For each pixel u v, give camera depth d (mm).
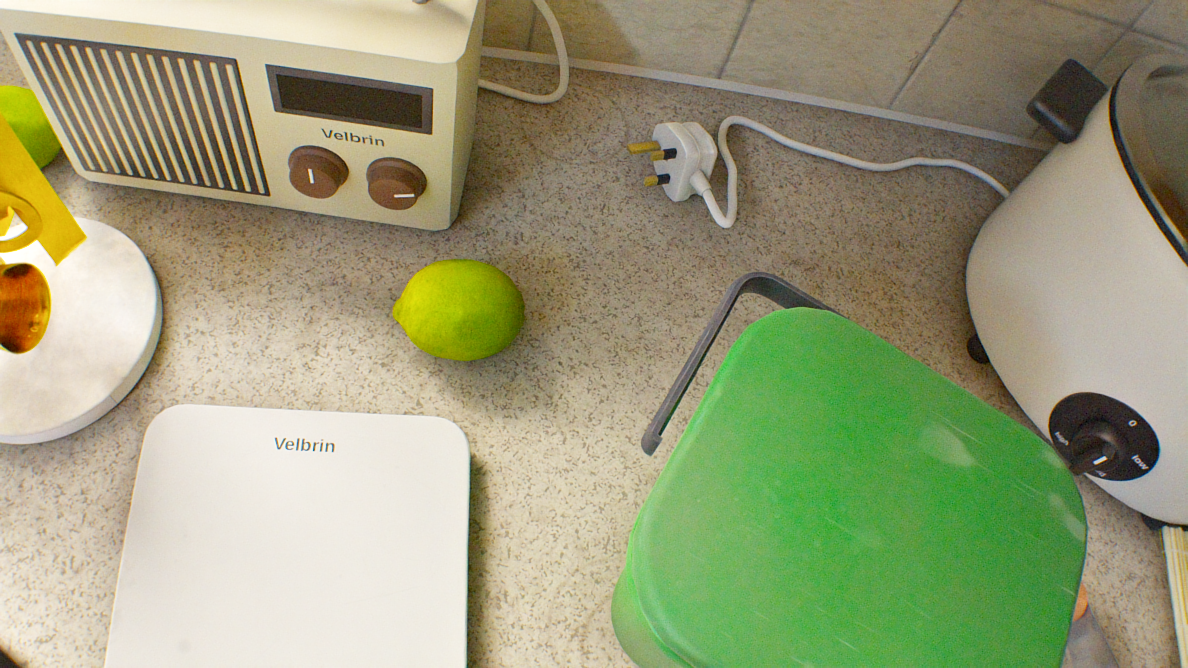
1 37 481
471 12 374
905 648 245
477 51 415
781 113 596
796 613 244
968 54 564
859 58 571
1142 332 389
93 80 359
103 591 337
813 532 259
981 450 289
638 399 450
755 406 278
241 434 373
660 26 546
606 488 420
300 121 387
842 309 514
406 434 393
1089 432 433
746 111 588
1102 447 422
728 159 536
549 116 543
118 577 327
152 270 423
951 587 259
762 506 260
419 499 378
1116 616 443
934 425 290
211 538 346
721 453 266
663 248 507
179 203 448
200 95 369
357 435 387
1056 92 444
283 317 428
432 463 388
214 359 407
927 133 625
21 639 316
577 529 405
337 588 348
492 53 561
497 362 443
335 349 425
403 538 367
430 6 369
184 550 340
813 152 576
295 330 426
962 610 255
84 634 325
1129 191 379
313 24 348
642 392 453
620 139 546
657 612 236
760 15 537
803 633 241
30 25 327
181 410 372
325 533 360
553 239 492
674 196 518
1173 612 446
